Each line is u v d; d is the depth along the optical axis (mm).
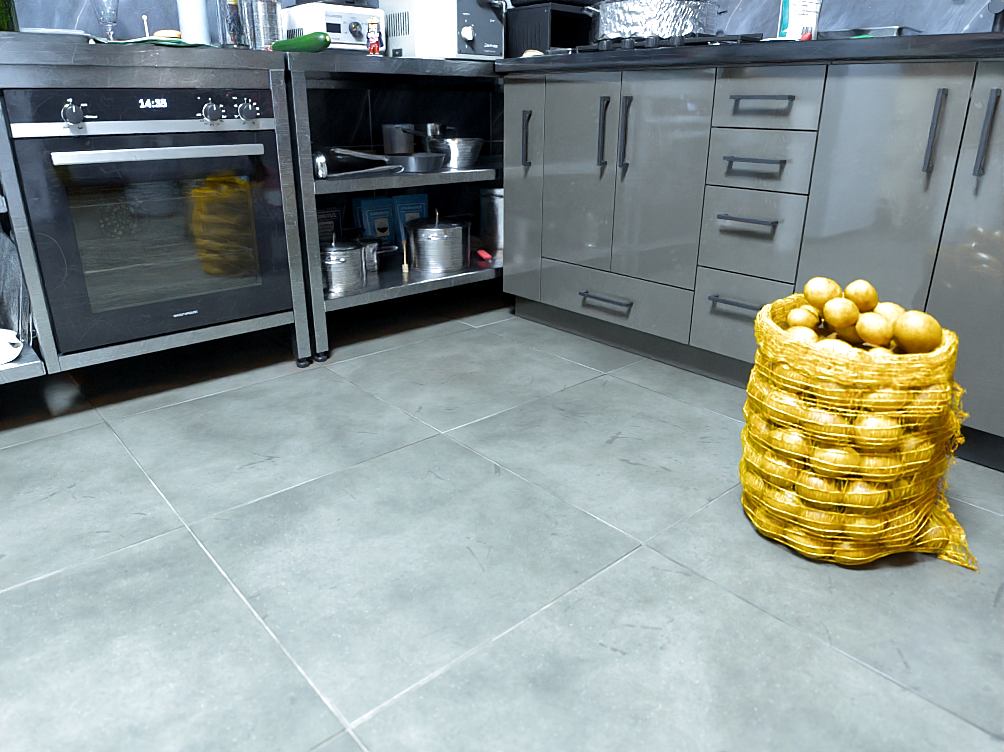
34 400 1816
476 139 2441
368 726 864
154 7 2036
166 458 1522
